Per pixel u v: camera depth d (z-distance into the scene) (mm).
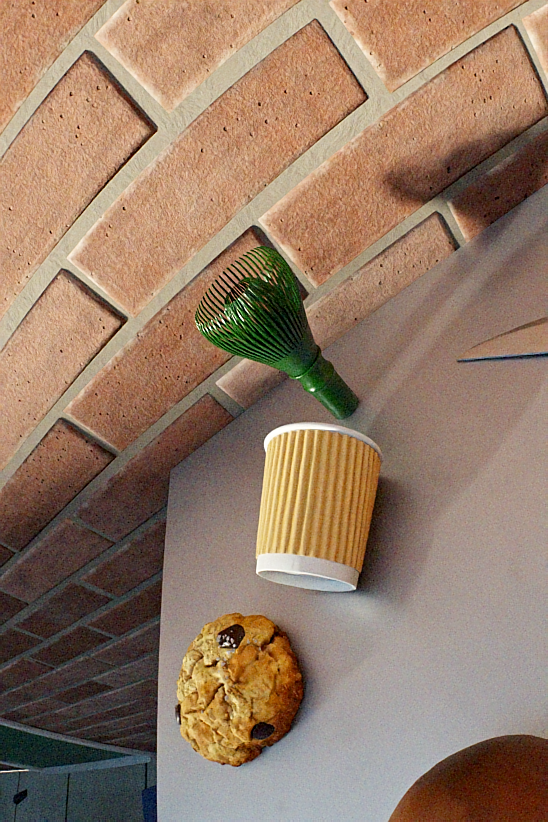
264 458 306
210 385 347
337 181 255
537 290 220
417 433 228
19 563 468
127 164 234
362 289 306
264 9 185
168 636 268
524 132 241
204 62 201
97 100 205
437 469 207
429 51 205
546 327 200
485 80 217
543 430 177
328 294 308
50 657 662
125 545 466
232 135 231
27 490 391
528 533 159
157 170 237
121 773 1301
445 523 188
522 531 161
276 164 245
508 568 157
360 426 260
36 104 200
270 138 235
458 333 246
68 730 1033
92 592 526
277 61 206
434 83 219
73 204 241
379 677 167
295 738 173
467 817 70
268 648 191
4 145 210
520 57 207
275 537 183
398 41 201
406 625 173
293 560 175
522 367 202
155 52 193
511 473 178
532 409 187
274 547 181
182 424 366
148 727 1016
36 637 609
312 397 308
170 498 363
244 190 253
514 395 198
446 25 195
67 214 244
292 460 195
